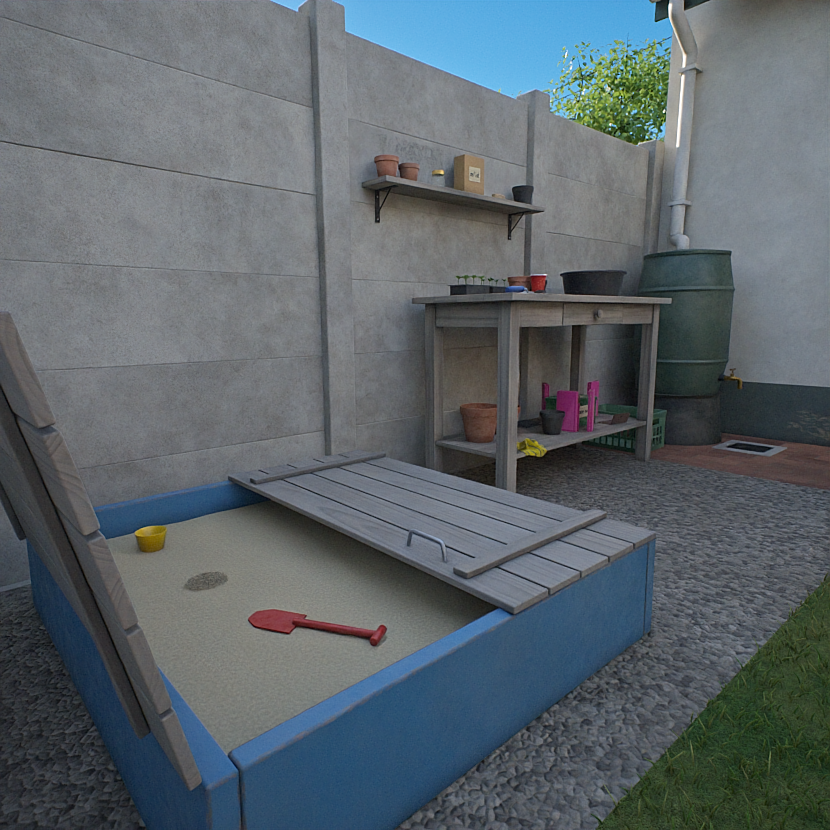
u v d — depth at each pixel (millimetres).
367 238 2409
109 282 1783
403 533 1375
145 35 1778
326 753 771
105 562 558
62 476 526
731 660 1307
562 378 3487
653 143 3830
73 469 531
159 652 1090
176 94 1851
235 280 2047
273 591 1318
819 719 1101
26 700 1193
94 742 1071
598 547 1287
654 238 3954
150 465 1925
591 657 1234
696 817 905
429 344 2535
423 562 1211
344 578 1375
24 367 497
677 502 2404
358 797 820
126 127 1767
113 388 1823
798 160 3370
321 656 1067
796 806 928
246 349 2104
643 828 885
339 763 789
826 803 935
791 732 1075
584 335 3303
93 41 1691
